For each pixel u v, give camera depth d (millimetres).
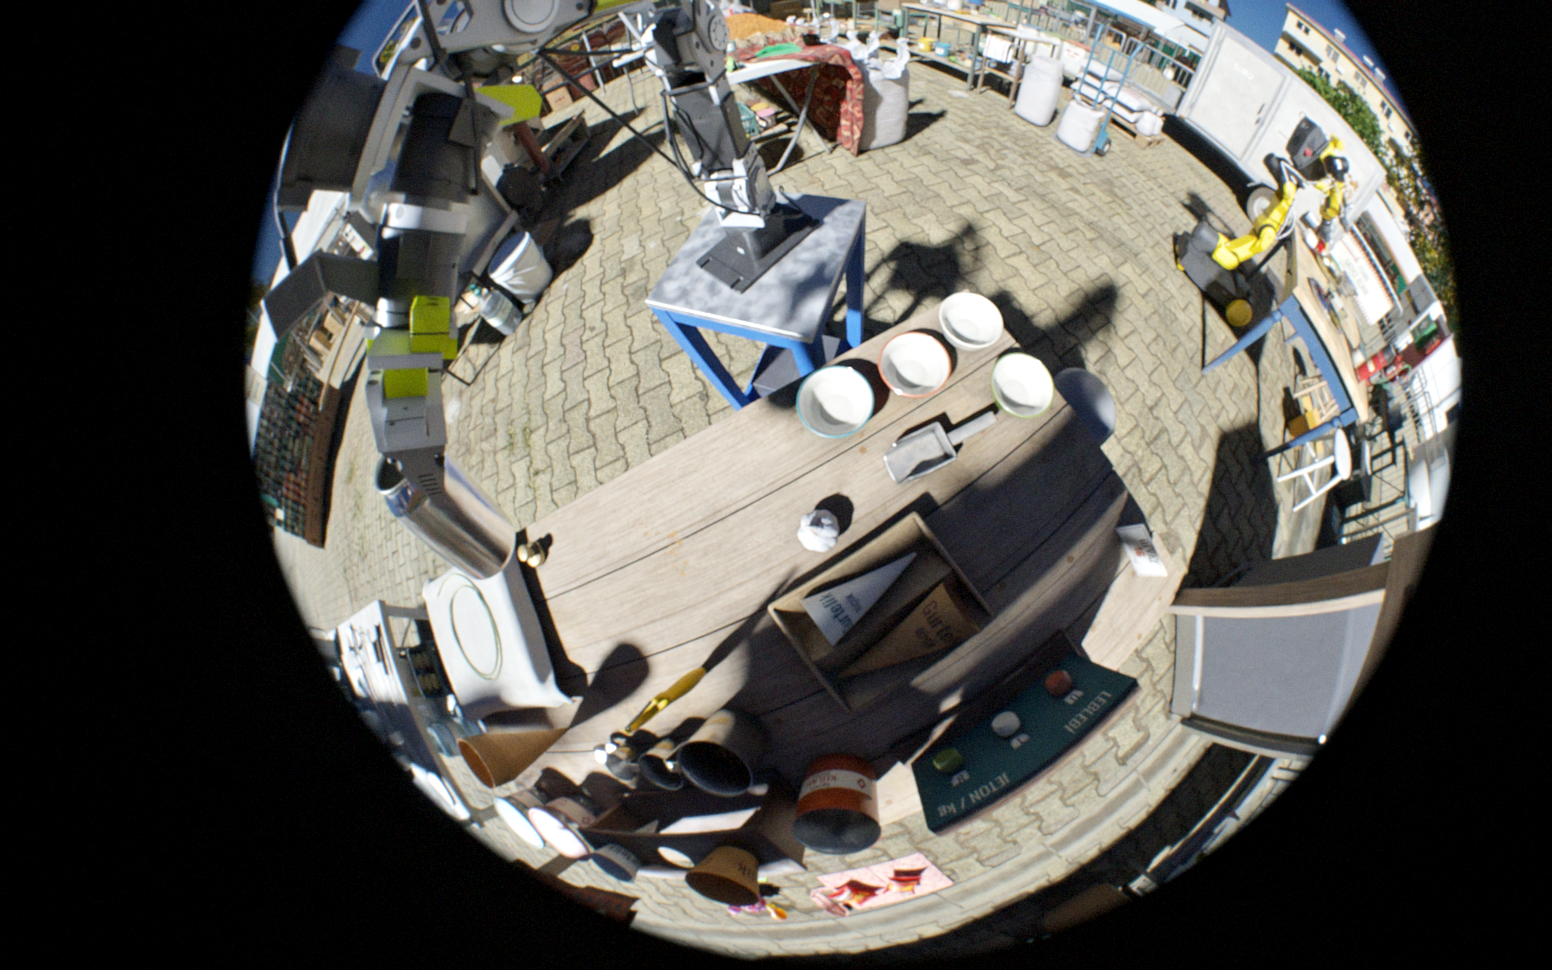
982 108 2612
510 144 1849
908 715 284
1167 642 730
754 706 288
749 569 379
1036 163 2129
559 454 1153
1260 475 990
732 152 376
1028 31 3000
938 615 295
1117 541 373
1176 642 717
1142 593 328
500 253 1383
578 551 370
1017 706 255
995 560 379
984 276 1564
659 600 350
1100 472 424
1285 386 1221
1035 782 134
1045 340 1394
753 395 1053
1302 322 660
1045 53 3056
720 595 361
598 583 351
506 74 96
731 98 322
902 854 376
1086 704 189
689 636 330
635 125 2710
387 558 642
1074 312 1469
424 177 65
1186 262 1556
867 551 364
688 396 1289
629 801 156
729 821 169
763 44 1460
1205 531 927
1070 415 469
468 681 171
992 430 463
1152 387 1272
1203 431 1150
